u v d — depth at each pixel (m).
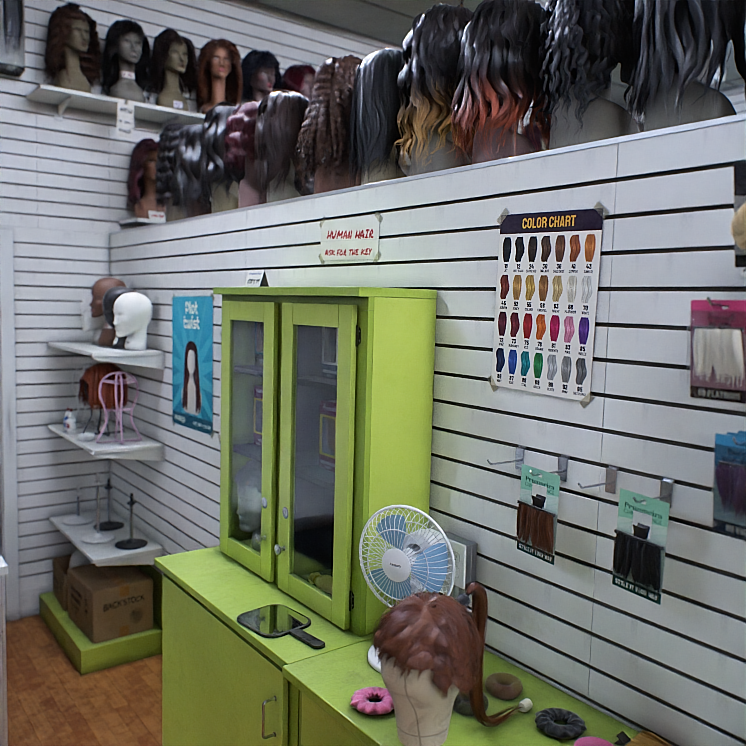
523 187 1.769
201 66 4.243
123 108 3.928
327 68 2.636
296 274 2.612
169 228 3.524
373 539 1.793
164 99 4.147
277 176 2.939
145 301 3.601
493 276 1.856
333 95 2.618
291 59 4.845
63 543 4.243
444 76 2.125
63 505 4.212
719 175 1.387
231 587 2.283
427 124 2.188
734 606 1.391
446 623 1.331
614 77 5.918
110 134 4.190
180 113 4.116
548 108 1.897
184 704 2.381
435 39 2.133
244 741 2.044
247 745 2.030
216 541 3.214
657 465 1.509
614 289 1.592
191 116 4.175
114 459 4.292
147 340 3.804
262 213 2.794
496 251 1.845
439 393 2.031
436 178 2.013
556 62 1.762
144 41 4.073
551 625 1.743
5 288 3.923
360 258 2.299
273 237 2.733
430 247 2.042
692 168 1.443
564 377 1.686
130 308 3.542
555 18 1.798
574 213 1.650
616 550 1.497
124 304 3.537
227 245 3.038
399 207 2.145
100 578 3.731
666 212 1.490
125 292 3.698
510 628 1.866
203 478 3.334
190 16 4.406
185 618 2.352
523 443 1.795
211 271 3.198
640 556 1.445
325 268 2.463
